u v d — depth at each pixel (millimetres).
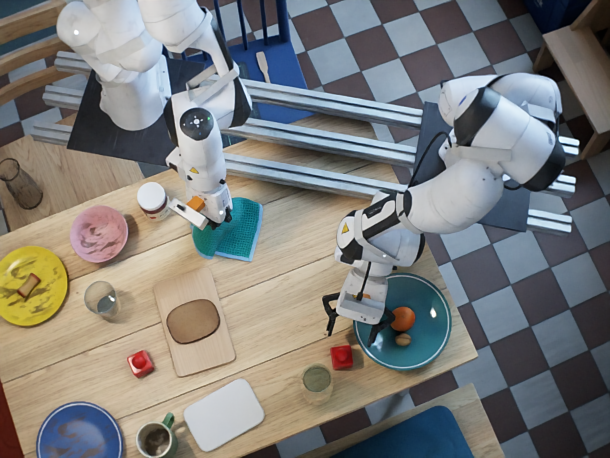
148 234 2212
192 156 1801
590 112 2876
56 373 2102
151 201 2142
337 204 2227
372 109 2273
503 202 2169
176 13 1680
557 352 2849
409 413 2350
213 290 2153
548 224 2154
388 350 2088
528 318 2889
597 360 2835
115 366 2105
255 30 3267
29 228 2225
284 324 2130
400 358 2073
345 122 2300
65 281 2157
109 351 2117
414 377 2081
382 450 2287
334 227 2207
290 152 2276
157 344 2121
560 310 2895
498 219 2155
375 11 3283
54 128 2271
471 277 2940
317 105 2273
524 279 2933
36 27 2267
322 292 2154
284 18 2629
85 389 2088
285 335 2121
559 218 2158
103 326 2138
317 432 2786
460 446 2291
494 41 3232
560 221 2160
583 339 2860
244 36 2664
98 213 2189
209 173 1854
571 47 2959
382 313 1942
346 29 3260
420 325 2112
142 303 2155
